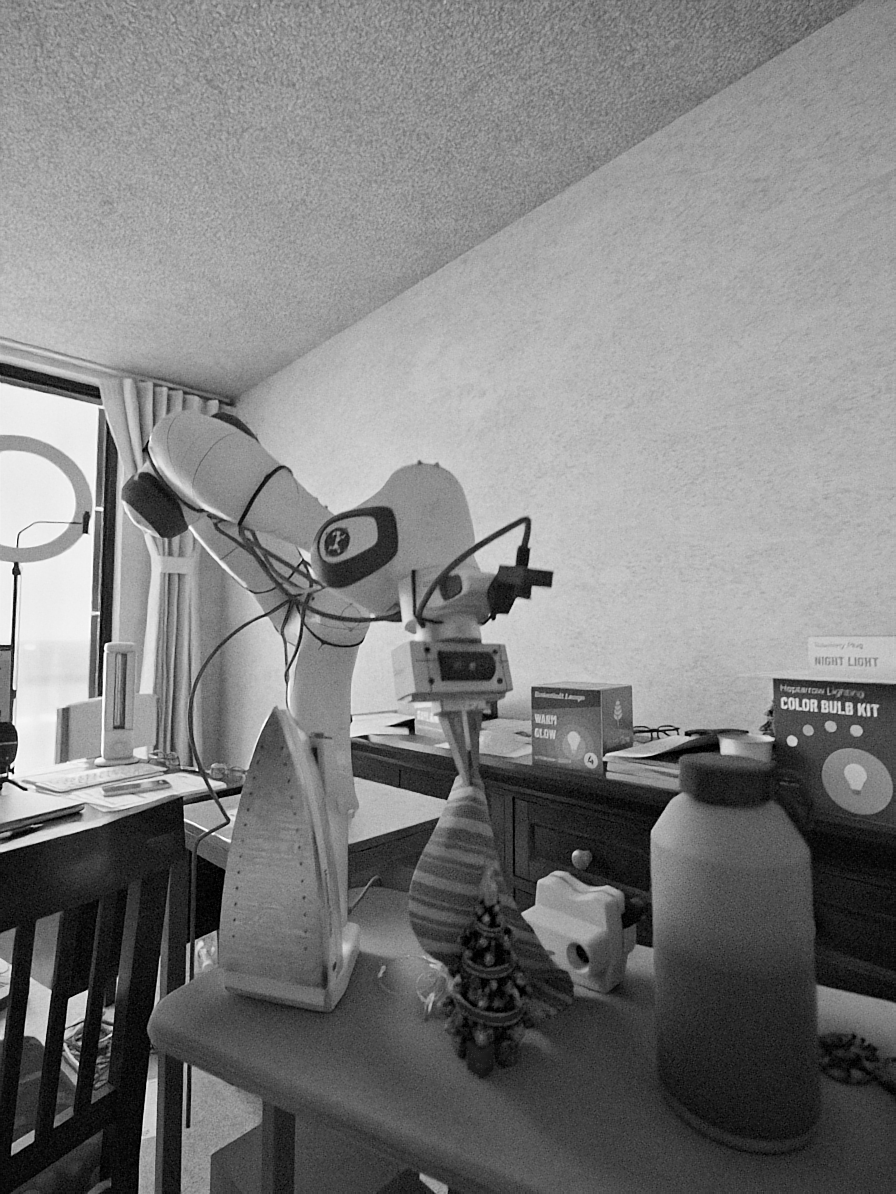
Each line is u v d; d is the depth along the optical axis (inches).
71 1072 63.07
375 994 24.37
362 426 98.36
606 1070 20.05
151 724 111.36
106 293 92.16
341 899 27.57
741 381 55.81
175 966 41.32
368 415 97.31
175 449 29.81
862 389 48.97
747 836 17.60
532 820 47.95
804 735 34.95
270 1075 19.96
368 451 96.89
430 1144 17.20
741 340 55.97
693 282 59.50
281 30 52.31
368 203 73.25
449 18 51.35
